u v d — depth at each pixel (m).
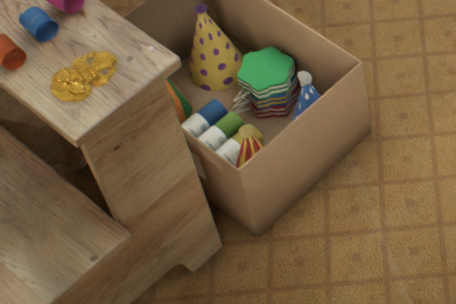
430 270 1.985
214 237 1.994
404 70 2.271
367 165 2.129
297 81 2.208
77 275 1.712
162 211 1.837
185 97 2.212
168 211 1.850
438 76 2.258
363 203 2.077
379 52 2.303
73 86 1.602
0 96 1.900
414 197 2.081
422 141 2.160
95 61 1.634
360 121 2.121
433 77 2.257
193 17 2.264
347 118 2.078
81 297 1.781
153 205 1.810
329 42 2.055
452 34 2.327
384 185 2.100
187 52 2.302
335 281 1.978
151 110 1.692
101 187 1.703
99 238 1.751
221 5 2.272
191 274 1.996
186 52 2.300
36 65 1.640
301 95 2.058
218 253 2.021
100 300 1.824
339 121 2.061
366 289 1.966
